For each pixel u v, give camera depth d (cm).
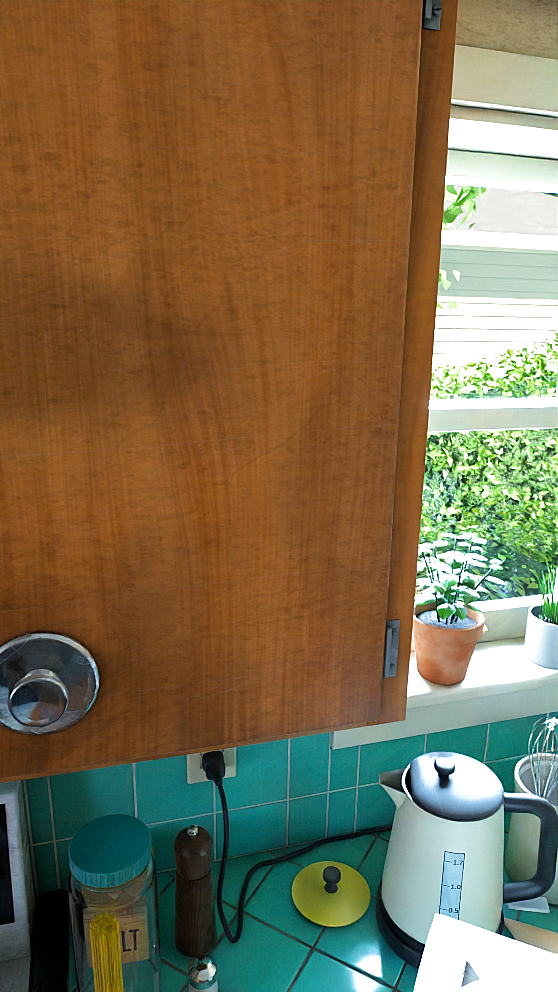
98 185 44.3
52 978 79.9
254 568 54.7
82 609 51.6
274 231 48.2
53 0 40.9
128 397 48.4
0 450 47.0
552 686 106.9
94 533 50.3
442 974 54.1
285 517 54.2
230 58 44.5
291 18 44.8
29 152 42.7
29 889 86.3
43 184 43.4
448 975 54.0
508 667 106.3
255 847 99.8
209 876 82.1
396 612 60.8
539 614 111.2
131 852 64.7
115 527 50.7
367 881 95.6
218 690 56.7
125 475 49.8
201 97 44.6
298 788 99.1
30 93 41.9
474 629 97.4
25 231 43.9
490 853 79.6
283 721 59.3
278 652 57.3
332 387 52.4
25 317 45.2
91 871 62.4
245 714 58.0
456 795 80.1
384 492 56.1
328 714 60.4
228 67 44.6
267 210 47.7
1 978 80.6
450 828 78.0
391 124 48.4
